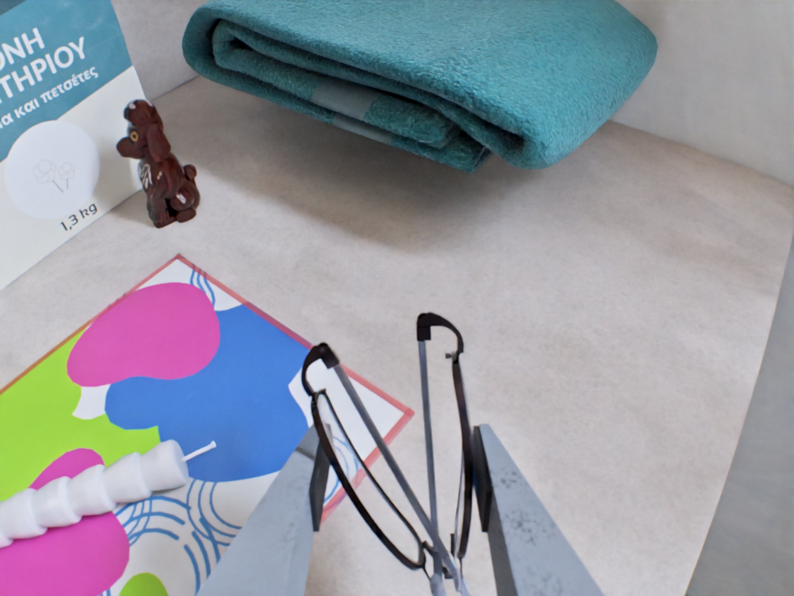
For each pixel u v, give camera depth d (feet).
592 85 1.073
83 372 1.027
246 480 0.871
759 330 1.049
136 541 0.802
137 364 1.037
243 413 0.957
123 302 1.151
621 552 0.779
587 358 1.024
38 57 1.058
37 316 1.147
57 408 0.971
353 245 1.261
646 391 0.968
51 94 1.120
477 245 1.246
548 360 1.024
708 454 0.877
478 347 1.051
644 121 1.564
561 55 1.065
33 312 1.156
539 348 1.044
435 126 1.034
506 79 0.969
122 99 1.284
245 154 1.544
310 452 0.544
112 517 0.828
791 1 1.119
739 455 2.183
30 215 1.198
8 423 0.949
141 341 1.076
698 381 0.976
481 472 0.527
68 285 1.210
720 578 2.874
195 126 1.673
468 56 0.996
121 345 1.070
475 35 1.061
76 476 0.807
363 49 1.030
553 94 0.987
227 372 1.019
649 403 0.951
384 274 1.194
